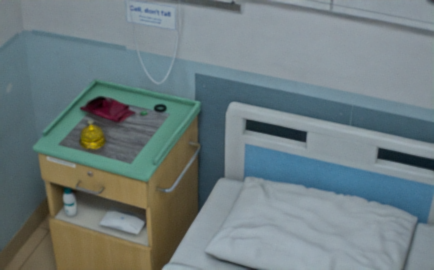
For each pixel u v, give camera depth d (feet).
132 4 9.613
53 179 9.250
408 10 8.102
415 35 8.494
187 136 9.665
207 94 9.956
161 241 9.594
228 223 8.540
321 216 8.537
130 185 8.800
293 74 9.353
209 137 10.325
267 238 8.270
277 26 9.074
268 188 8.962
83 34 10.156
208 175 10.693
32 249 11.618
